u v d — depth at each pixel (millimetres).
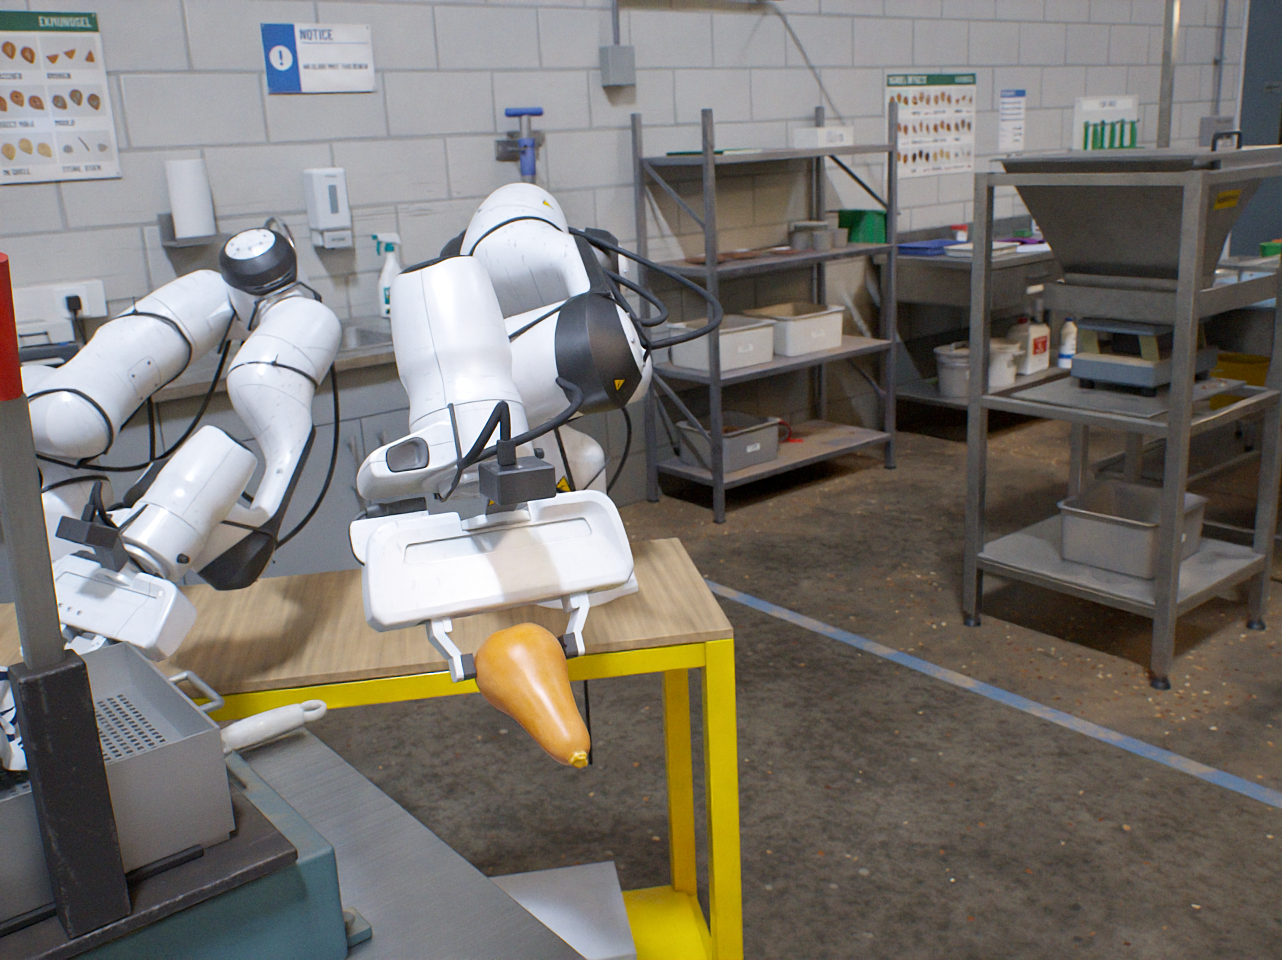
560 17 4213
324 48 3687
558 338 950
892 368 5022
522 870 2445
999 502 4626
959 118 5705
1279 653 3247
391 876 1165
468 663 849
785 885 2357
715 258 4282
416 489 907
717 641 1619
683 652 1617
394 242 3839
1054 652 3319
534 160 4139
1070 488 3772
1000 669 3232
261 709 1540
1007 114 5938
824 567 4037
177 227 3420
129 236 3428
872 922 2236
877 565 4032
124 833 912
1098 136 6343
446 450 860
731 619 3646
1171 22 3613
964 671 3231
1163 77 3664
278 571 3182
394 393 3310
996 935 2184
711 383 4402
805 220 5171
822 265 5211
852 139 4835
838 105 5176
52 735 822
